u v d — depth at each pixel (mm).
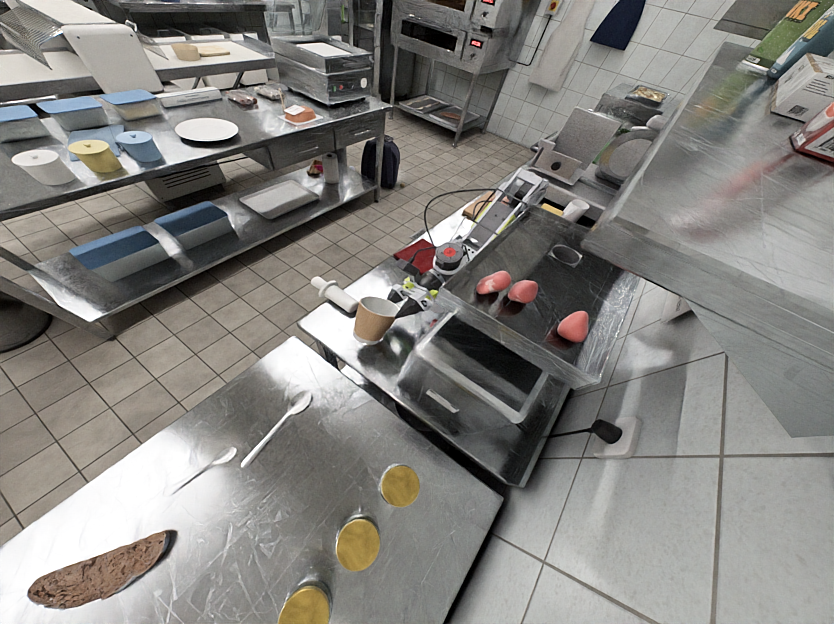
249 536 510
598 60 2848
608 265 577
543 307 481
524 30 2891
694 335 516
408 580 504
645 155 259
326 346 760
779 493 262
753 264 146
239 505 535
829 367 146
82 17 1369
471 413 505
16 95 1314
